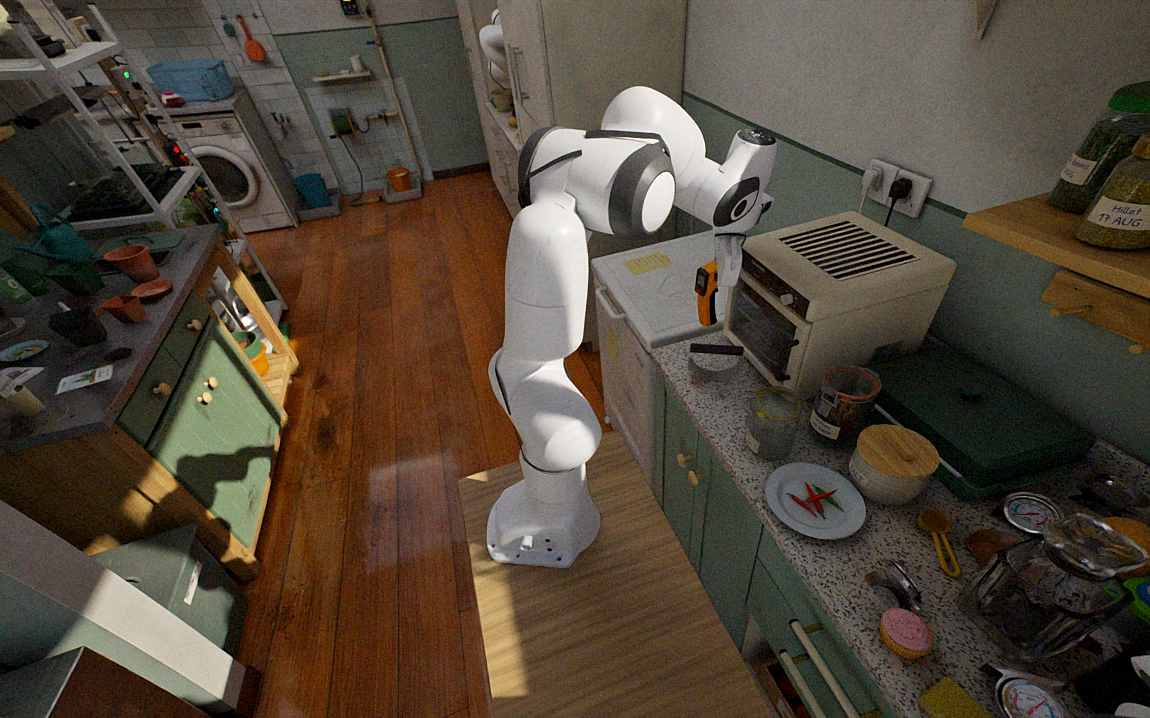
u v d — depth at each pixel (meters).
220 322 2.203
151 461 1.597
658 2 1.906
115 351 1.653
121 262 1.937
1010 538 0.924
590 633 0.849
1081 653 0.805
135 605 1.321
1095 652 0.805
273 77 4.305
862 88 1.292
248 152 4.079
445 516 2.089
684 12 1.950
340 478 2.299
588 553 0.954
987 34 1.024
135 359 1.634
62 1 3.850
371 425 2.535
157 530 1.736
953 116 1.106
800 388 1.165
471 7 3.322
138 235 2.240
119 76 2.613
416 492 2.196
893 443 0.957
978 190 1.091
